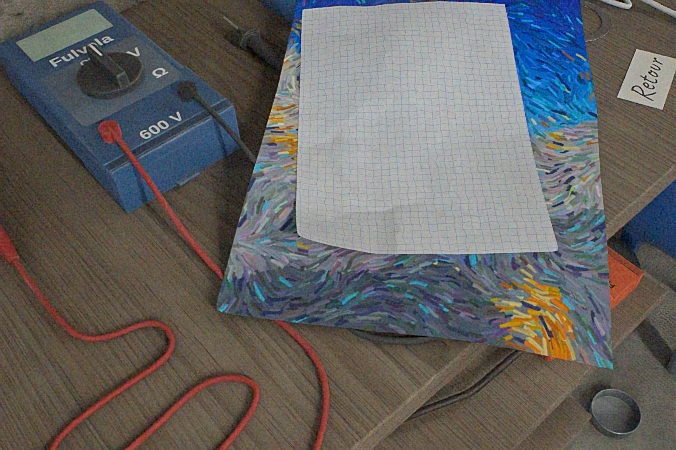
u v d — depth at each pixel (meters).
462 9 0.484
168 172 0.414
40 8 0.519
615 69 0.485
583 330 0.356
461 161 0.424
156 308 0.368
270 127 0.433
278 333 0.356
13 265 0.390
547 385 0.687
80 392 0.338
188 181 0.425
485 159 0.425
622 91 0.469
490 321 0.352
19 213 0.416
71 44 0.464
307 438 0.319
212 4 0.556
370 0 0.496
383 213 0.401
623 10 0.531
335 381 0.337
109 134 0.395
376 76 0.451
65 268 0.388
